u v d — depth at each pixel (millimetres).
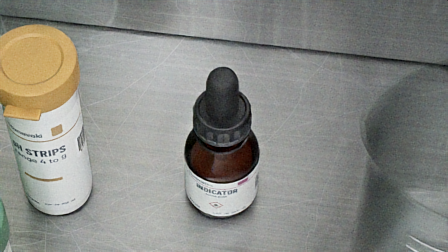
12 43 438
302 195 493
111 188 505
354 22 511
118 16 546
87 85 539
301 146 507
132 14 543
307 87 525
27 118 426
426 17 498
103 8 544
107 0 538
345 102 518
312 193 493
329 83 524
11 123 448
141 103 529
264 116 518
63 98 430
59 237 494
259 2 515
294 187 496
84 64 546
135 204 499
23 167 474
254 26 529
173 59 542
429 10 494
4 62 433
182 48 545
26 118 426
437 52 515
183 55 543
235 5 520
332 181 495
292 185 496
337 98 519
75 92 445
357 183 493
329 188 493
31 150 457
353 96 519
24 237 496
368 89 520
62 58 430
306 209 489
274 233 484
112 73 541
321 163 501
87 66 545
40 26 440
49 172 469
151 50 546
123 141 519
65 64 428
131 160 512
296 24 521
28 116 426
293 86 526
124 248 488
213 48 543
